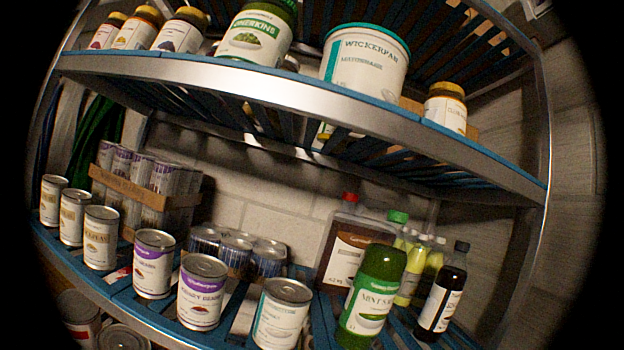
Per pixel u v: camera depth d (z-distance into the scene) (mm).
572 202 248
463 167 271
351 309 323
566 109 281
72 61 216
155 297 270
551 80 323
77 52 217
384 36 304
